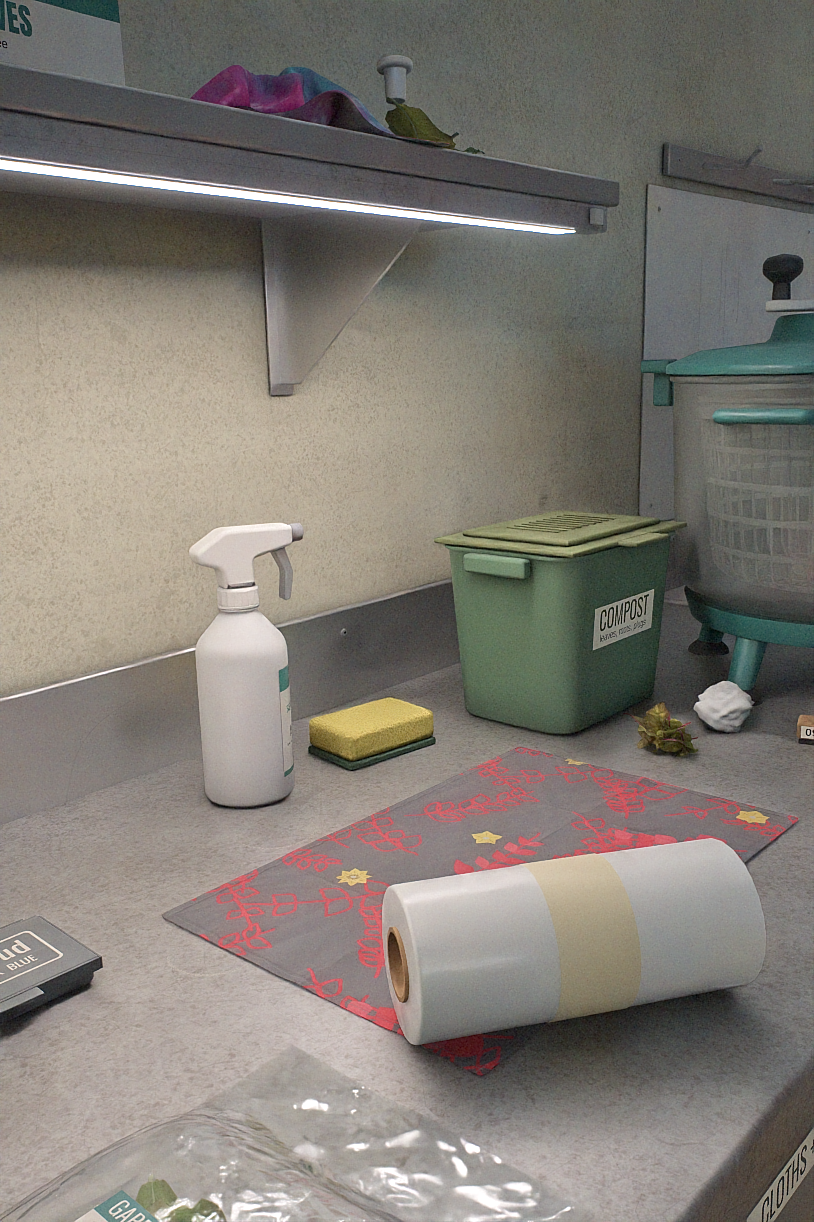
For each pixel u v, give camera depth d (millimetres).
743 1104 524
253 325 1016
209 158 660
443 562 1272
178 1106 533
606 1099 529
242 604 866
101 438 911
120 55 677
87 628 924
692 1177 479
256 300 1015
